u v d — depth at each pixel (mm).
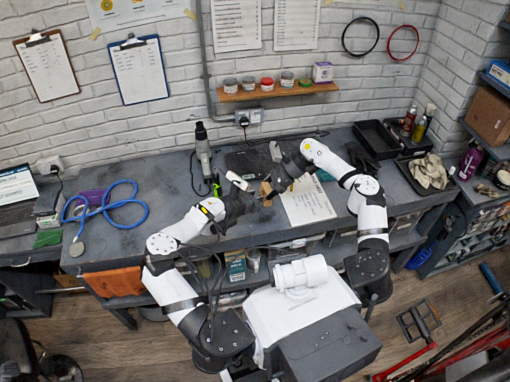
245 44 1255
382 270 693
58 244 1264
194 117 1492
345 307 650
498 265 2070
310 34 1274
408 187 1410
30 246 1250
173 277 704
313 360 560
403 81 1575
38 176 1497
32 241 1270
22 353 1132
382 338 1785
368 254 743
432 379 463
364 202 889
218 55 1279
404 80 1570
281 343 599
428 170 1467
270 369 604
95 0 962
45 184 1538
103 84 1242
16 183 1353
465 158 1467
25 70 1065
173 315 655
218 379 1652
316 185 1427
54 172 1434
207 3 1095
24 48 999
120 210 1340
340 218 1299
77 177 1568
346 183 975
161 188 1430
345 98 1594
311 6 1174
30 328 1789
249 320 676
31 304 1672
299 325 629
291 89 1377
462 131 1456
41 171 1432
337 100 1594
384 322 1860
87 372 1624
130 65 1205
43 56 1050
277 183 1132
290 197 1379
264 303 686
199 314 649
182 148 1616
